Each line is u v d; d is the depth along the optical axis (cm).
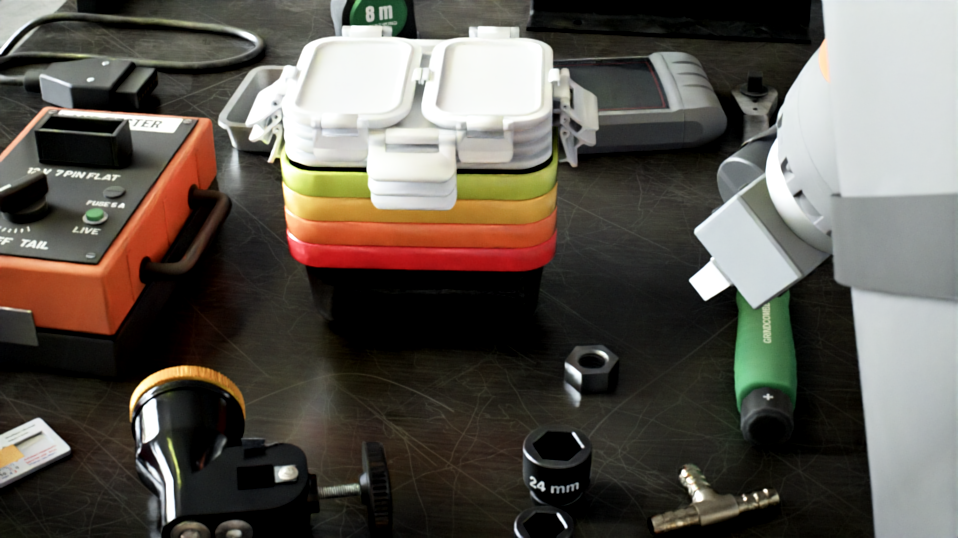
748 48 137.8
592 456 83.8
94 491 81.1
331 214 90.3
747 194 65.3
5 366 92.5
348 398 89.5
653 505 79.5
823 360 91.6
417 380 91.2
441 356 93.5
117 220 93.5
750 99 123.7
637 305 98.4
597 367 91.5
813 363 91.4
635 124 117.6
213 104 129.0
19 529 77.9
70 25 146.6
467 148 87.2
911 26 14.8
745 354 87.5
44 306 89.8
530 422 86.9
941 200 14.1
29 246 90.5
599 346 91.5
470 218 89.7
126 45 141.6
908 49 14.8
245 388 90.5
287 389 90.4
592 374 88.8
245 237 107.8
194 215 104.7
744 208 65.0
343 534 77.9
